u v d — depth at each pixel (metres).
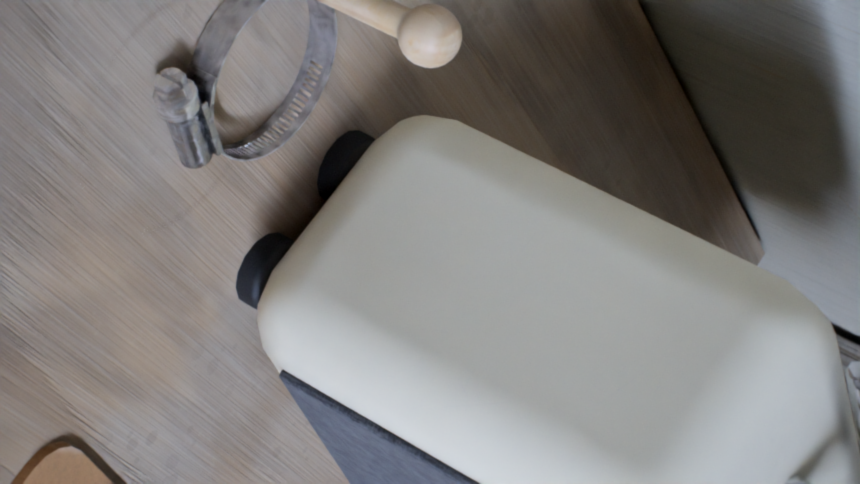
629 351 0.552
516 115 0.702
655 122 0.785
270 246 0.613
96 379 0.582
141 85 0.545
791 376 0.547
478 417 0.557
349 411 0.585
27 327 0.549
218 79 0.552
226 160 0.587
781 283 0.558
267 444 0.665
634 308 0.558
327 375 0.582
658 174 0.805
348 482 0.716
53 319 0.556
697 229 0.854
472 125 0.682
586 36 0.717
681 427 0.539
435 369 0.565
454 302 0.572
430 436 0.567
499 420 0.554
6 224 0.526
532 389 0.554
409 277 0.579
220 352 0.623
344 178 0.611
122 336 0.583
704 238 0.864
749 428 0.541
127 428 0.603
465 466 0.564
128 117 0.546
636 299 0.559
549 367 0.556
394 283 0.579
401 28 0.434
